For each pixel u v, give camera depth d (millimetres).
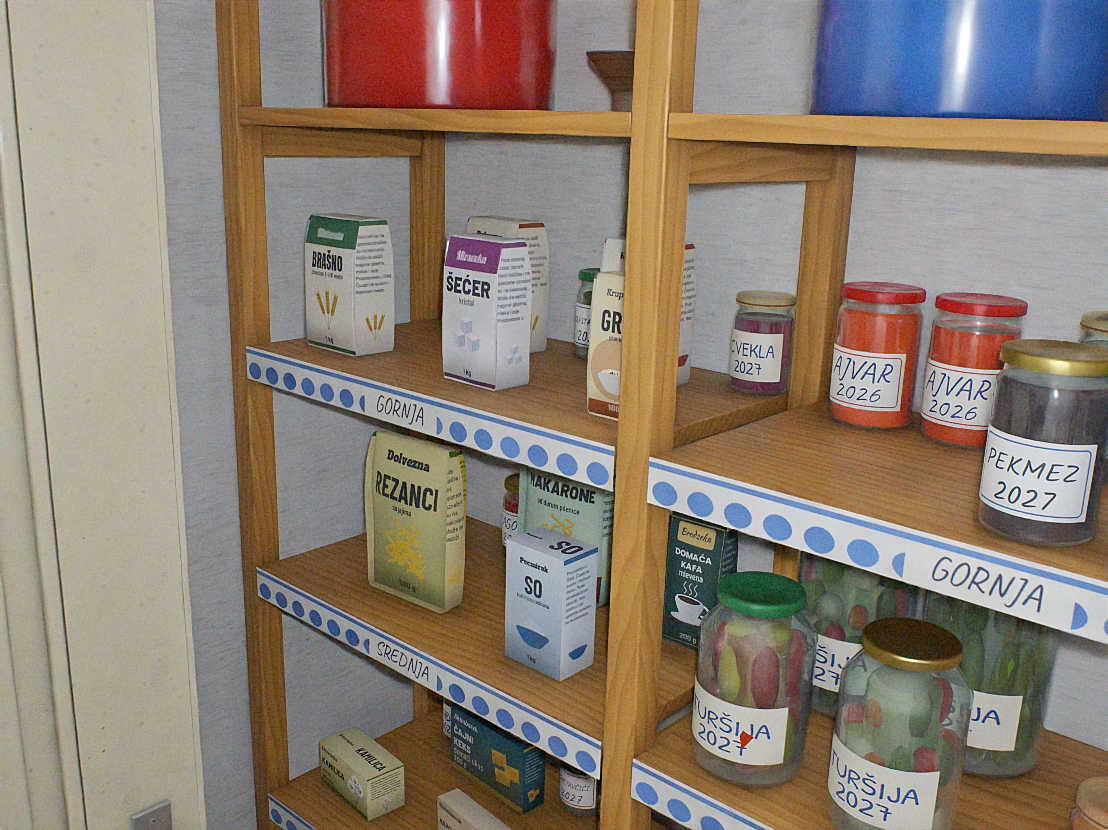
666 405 1003
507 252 1192
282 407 1628
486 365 1224
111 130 891
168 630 1025
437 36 1201
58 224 876
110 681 991
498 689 1206
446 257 1249
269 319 1453
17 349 876
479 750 1629
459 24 1201
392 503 1399
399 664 1321
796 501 897
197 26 1408
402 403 1228
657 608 1059
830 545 883
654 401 987
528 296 1229
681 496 979
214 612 1607
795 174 1111
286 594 1472
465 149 1627
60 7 842
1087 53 811
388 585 1455
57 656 950
